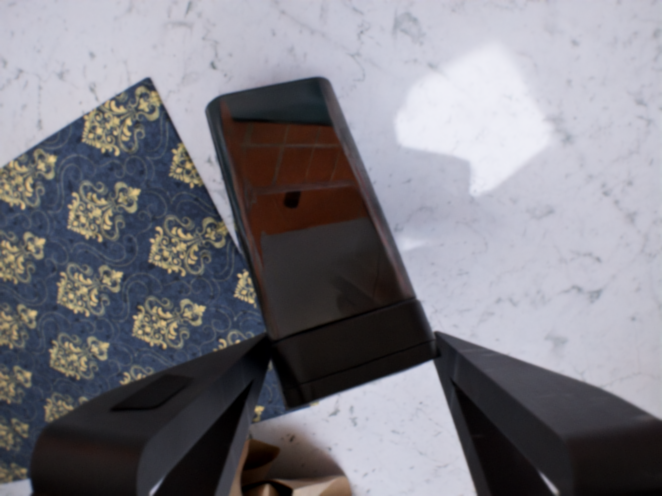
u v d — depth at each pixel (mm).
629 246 196
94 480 66
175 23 187
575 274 203
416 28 178
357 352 117
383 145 195
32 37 195
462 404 116
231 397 108
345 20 180
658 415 223
